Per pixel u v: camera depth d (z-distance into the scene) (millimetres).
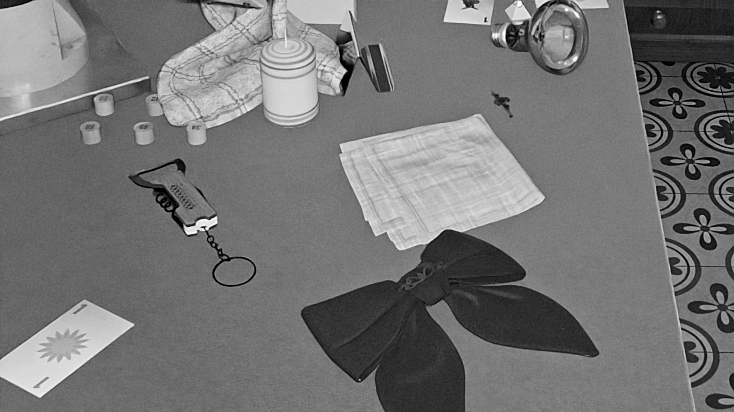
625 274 1069
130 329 989
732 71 2762
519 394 952
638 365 984
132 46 1320
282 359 969
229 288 1030
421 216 1105
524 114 1258
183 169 1142
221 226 1092
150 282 1032
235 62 1276
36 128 1195
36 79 1208
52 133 1190
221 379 951
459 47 1356
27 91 1208
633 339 1006
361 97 1266
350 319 979
